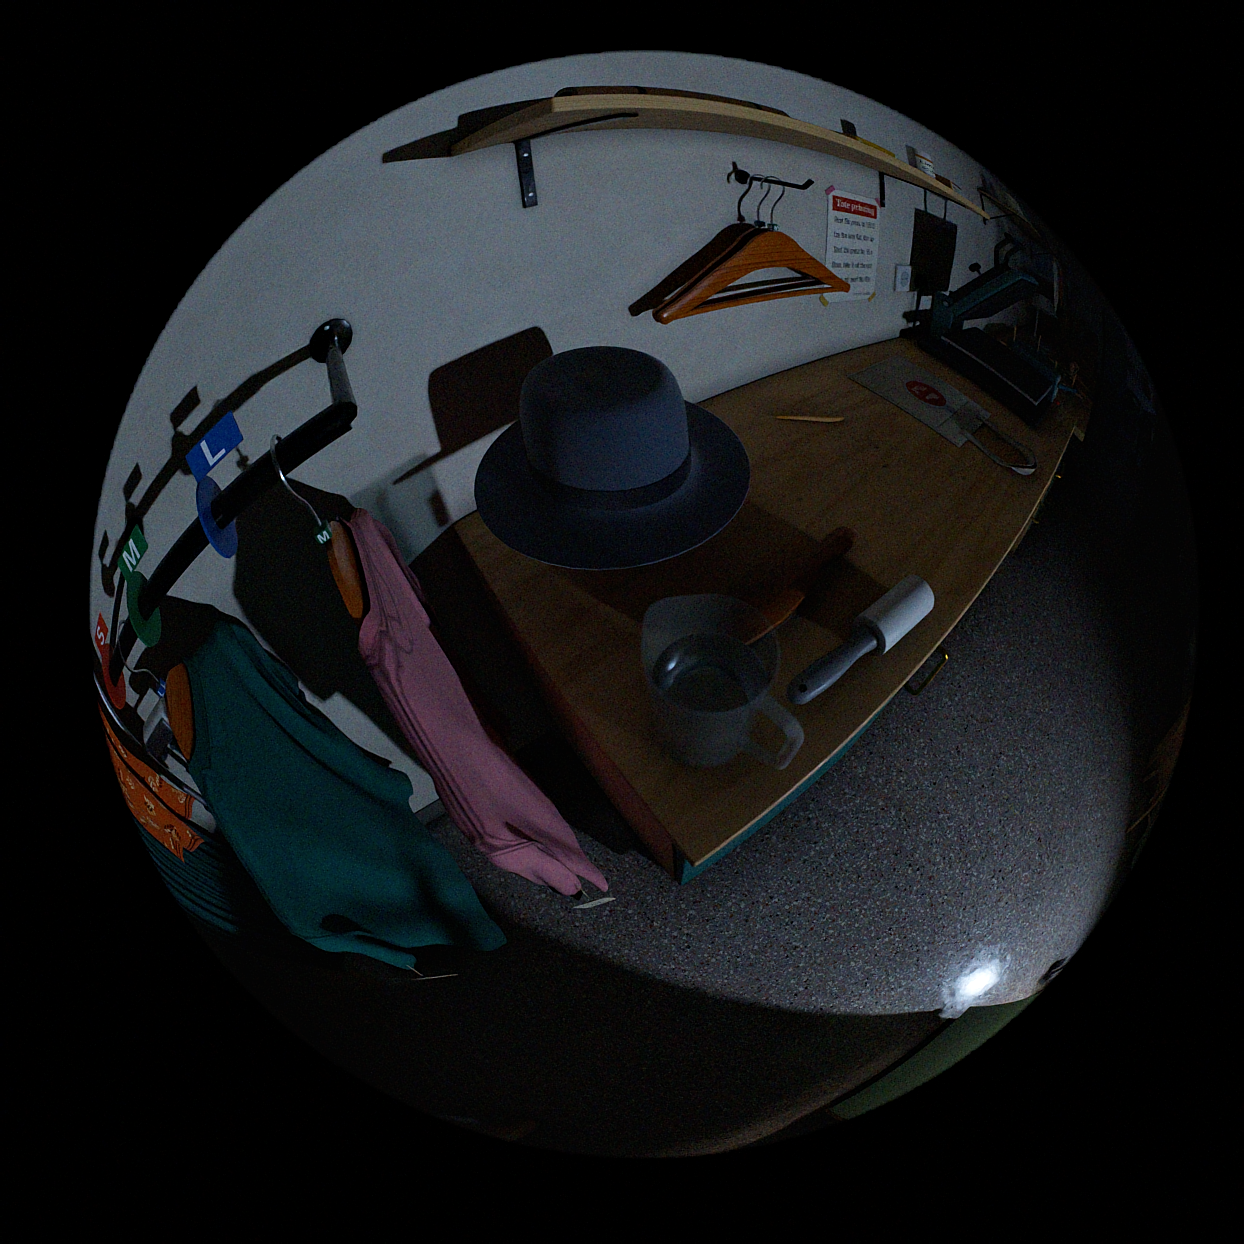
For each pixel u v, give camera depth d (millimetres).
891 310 935
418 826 826
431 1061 708
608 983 970
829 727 486
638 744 492
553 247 471
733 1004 906
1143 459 2403
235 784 290
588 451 436
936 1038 565
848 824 1183
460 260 417
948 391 863
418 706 313
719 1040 831
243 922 485
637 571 615
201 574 421
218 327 239
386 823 644
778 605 532
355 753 716
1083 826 942
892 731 1323
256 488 231
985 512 650
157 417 225
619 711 513
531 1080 723
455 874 784
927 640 532
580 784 1312
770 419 784
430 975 949
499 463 558
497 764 478
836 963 940
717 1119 578
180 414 267
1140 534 1727
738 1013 885
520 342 554
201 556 408
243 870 671
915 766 1250
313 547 549
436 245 382
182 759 502
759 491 683
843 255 721
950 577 582
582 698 524
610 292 570
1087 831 918
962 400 845
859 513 653
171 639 411
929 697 1369
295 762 461
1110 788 974
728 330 736
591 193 428
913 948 912
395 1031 770
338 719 776
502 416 620
